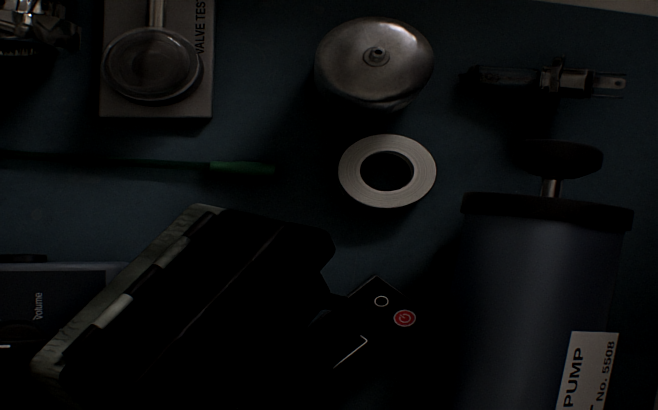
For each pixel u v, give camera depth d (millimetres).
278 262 555
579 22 675
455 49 673
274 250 573
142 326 540
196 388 501
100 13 669
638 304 670
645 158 673
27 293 599
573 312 578
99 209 665
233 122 668
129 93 637
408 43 598
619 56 675
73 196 665
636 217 671
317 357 593
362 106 615
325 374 591
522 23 674
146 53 644
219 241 577
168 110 658
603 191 671
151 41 636
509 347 575
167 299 551
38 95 666
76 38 626
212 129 668
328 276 666
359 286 653
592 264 581
